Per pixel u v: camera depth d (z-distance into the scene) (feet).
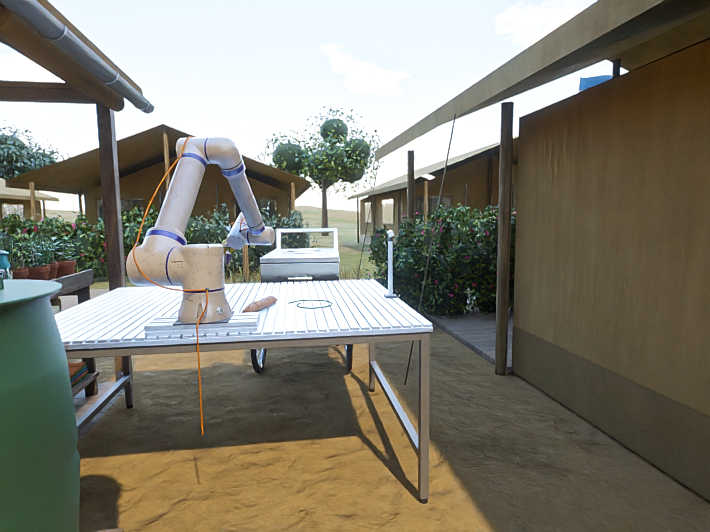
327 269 10.691
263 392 10.336
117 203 10.446
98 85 8.482
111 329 5.894
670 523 5.837
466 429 8.454
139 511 6.208
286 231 13.930
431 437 8.160
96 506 6.337
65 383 3.349
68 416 3.350
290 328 5.828
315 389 10.493
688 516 5.970
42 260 8.585
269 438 8.212
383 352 13.230
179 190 6.253
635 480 6.776
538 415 9.011
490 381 10.865
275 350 13.574
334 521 5.946
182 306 5.638
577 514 6.039
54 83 9.911
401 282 16.674
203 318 5.568
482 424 8.652
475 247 17.358
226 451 7.778
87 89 8.266
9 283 3.562
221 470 7.187
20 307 2.975
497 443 7.921
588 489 6.574
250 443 8.034
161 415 9.193
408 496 6.456
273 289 8.973
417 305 16.876
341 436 8.242
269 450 7.786
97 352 5.440
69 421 3.359
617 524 5.832
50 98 9.928
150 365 12.305
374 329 5.881
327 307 7.136
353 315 6.610
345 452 7.679
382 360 12.525
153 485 6.814
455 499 6.382
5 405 2.808
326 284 9.789
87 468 7.291
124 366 9.445
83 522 6.000
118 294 8.572
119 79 8.270
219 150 6.612
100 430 8.577
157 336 5.544
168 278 5.627
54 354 3.237
